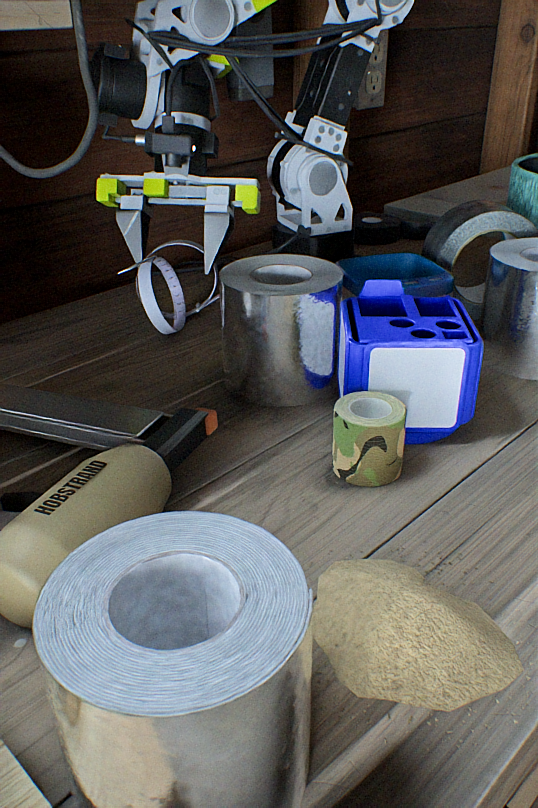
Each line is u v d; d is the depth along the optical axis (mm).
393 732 332
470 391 526
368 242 997
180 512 319
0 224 829
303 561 435
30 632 388
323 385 607
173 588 306
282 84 1071
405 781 311
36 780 314
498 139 1511
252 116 1050
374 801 304
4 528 384
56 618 265
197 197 721
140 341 724
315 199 791
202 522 313
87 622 263
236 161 1057
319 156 775
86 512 391
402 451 505
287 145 791
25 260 867
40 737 332
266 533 306
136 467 431
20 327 760
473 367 516
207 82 697
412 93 1306
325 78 754
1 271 850
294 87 1082
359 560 434
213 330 746
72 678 241
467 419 539
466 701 346
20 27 474
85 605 271
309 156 778
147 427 504
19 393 565
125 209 714
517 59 1425
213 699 233
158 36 645
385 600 371
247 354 588
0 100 783
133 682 240
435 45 1307
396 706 345
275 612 266
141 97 682
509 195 815
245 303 566
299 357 581
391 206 1190
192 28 660
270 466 525
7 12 465
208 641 255
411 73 1284
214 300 821
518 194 789
